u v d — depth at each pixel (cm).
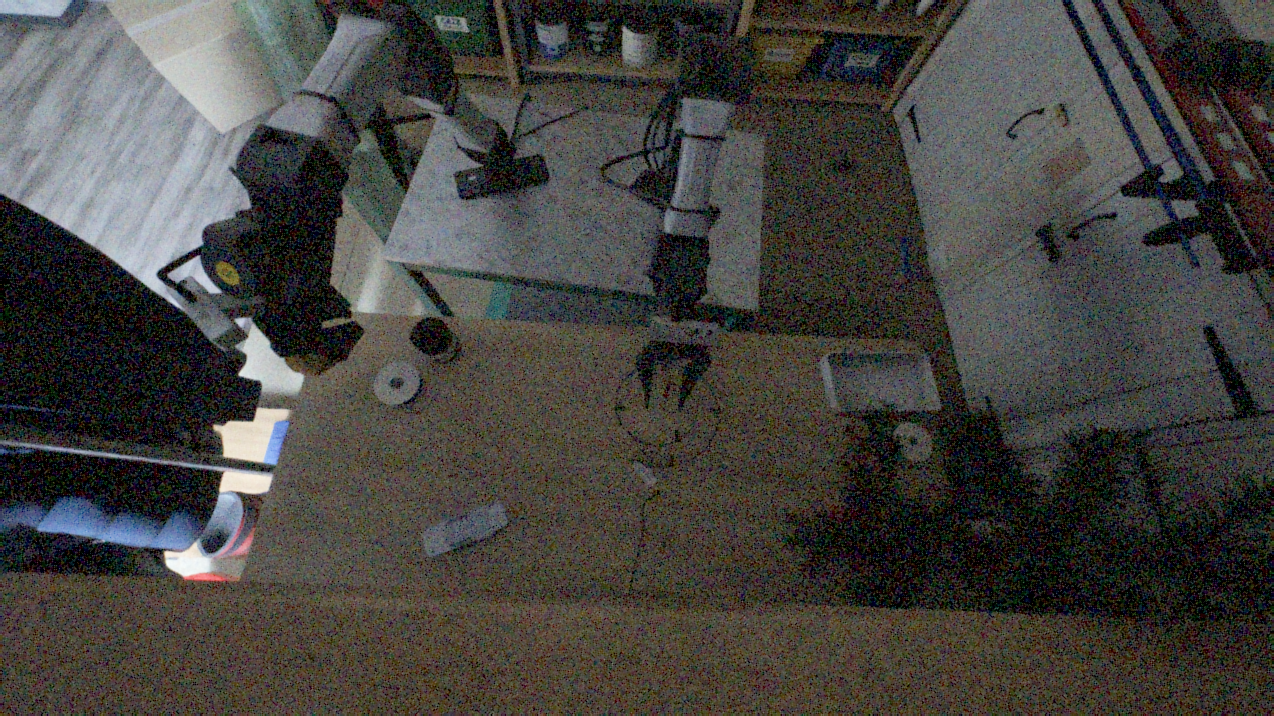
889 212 194.9
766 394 84.4
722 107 54.5
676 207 63.0
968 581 51.7
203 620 10.9
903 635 11.3
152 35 172.2
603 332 87.8
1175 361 103.1
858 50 196.0
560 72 207.9
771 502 77.3
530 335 87.0
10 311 49.7
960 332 167.8
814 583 72.9
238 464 78.2
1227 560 29.0
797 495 77.9
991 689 11.0
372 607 11.2
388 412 80.5
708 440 80.8
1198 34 94.2
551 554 73.0
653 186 96.5
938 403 81.7
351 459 77.3
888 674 11.0
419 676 10.7
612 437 80.3
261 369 158.9
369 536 73.0
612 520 75.3
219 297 47.0
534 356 85.4
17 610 10.8
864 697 10.8
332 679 10.6
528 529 74.3
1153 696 11.1
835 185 199.3
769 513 76.6
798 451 80.7
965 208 168.4
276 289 50.6
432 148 99.4
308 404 80.5
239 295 43.4
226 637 10.8
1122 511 112.0
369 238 180.3
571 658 10.9
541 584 71.4
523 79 216.1
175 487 70.9
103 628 10.8
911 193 199.2
